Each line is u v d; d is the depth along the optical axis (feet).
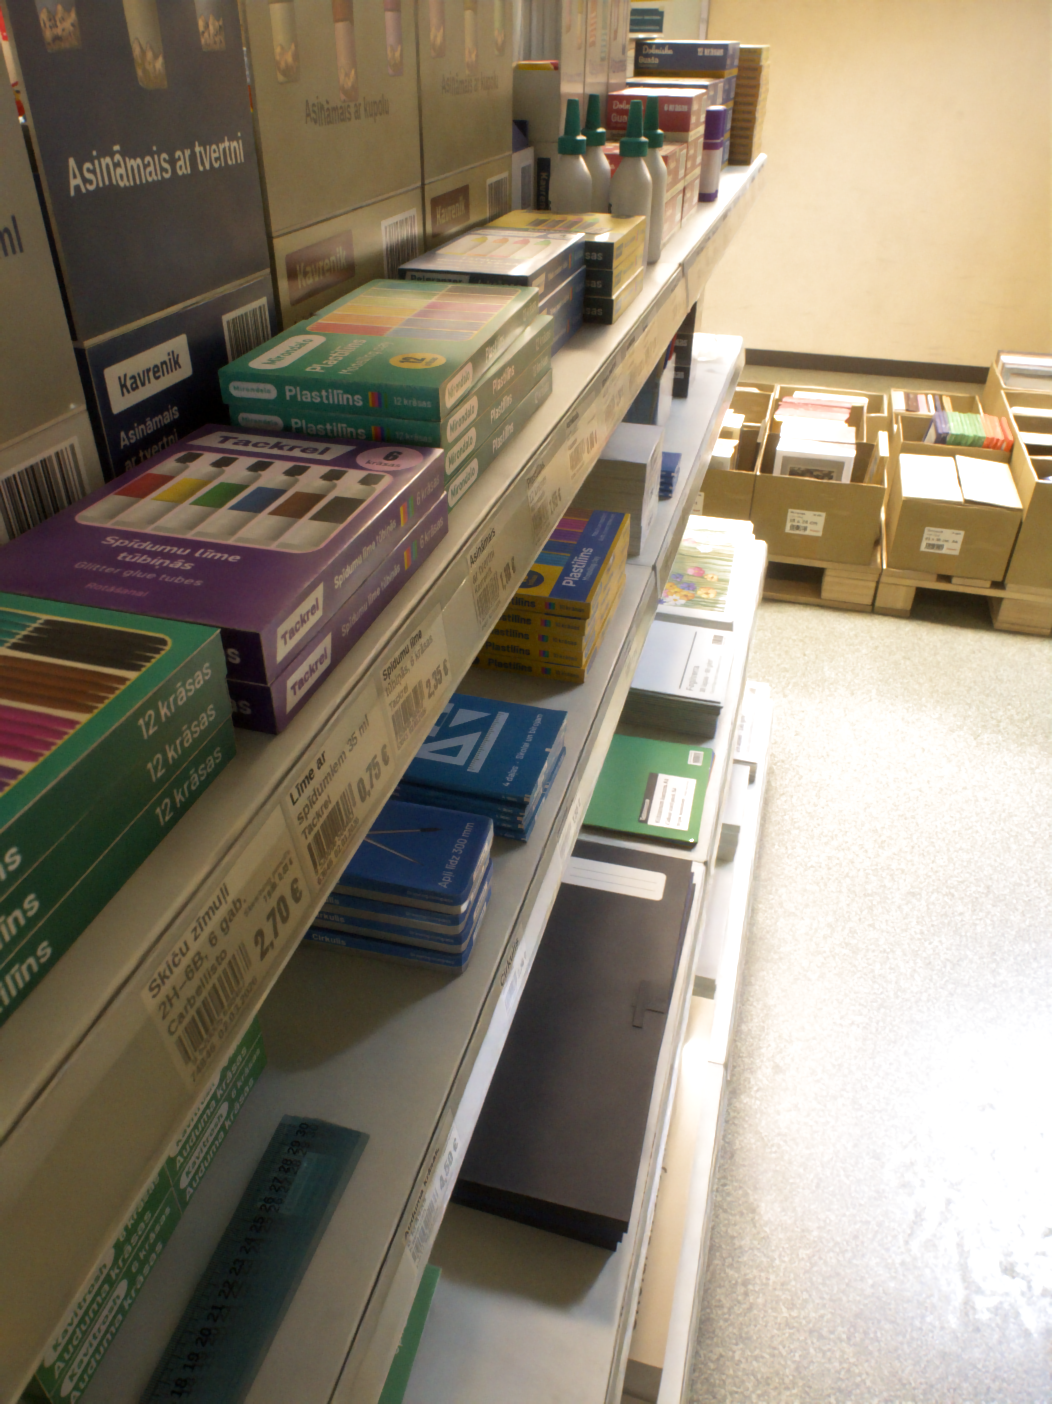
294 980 1.964
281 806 0.903
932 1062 5.370
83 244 1.138
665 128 3.294
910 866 6.630
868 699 8.283
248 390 1.357
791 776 7.421
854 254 15.287
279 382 1.341
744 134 5.004
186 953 0.777
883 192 14.750
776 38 14.110
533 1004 3.316
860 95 14.197
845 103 14.296
